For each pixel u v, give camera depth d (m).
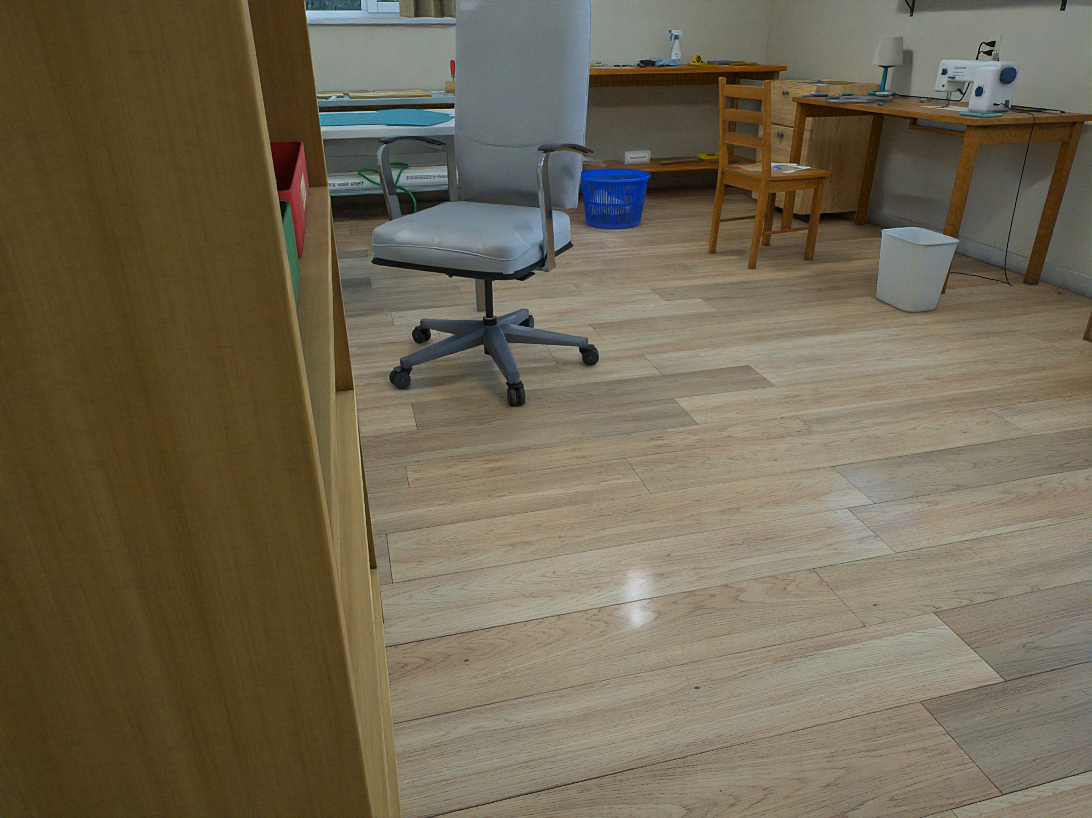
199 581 0.289
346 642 0.329
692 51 5.543
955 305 3.310
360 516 0.958
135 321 0.243
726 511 1.888
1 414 0.245
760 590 1.618
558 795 1.184
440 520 1.862
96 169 0.223
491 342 2.588
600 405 2.437
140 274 0.238
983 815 1.149
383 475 2.056
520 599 1.598
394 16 5.044
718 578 1.655
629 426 2.304
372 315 3.248
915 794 1.181
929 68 4.159
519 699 1.356
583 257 4.080
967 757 1.241
